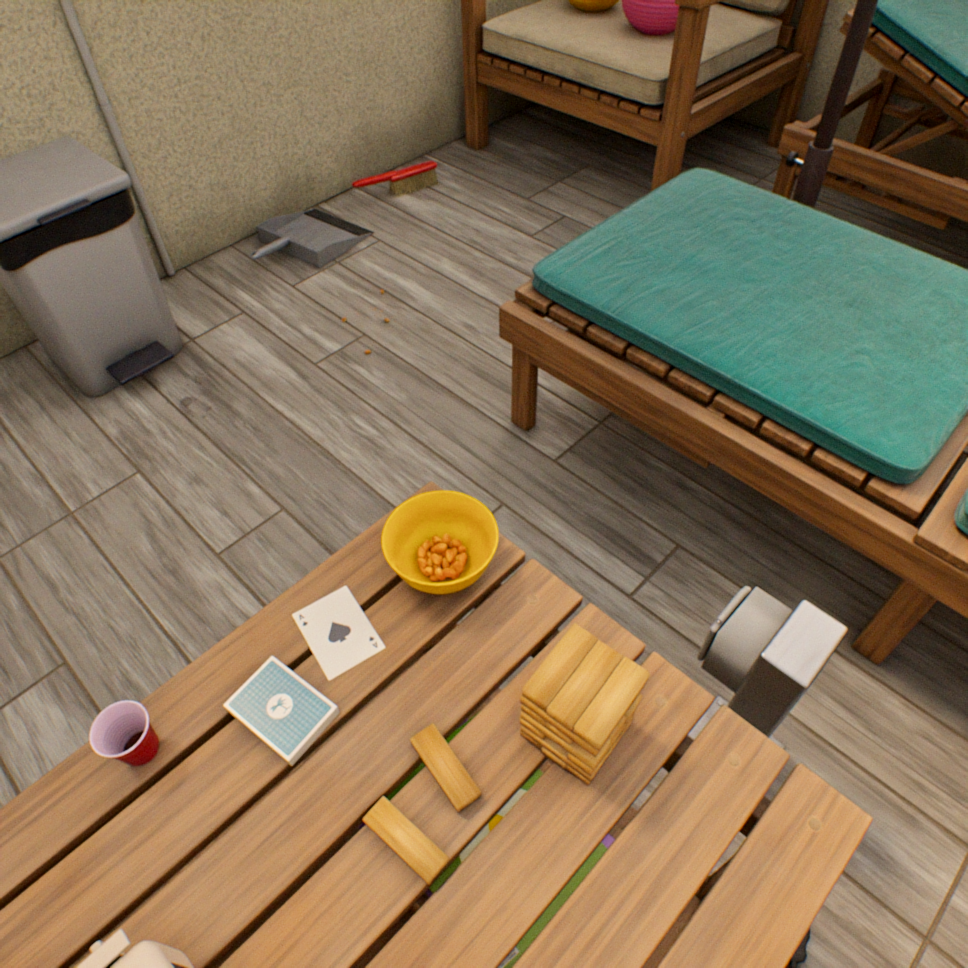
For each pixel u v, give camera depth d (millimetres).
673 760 668
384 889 567
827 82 2177
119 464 1446
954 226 1989
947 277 1182
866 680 1113
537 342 1233
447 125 2319
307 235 1996
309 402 1554
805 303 1139
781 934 540
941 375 1022
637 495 1368
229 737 651
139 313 1536
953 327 1094
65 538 1325
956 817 975
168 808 610
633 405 1148
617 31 1912
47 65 1429
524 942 768
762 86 2005
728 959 530
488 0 2161
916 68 1477
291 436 1487
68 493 1398
